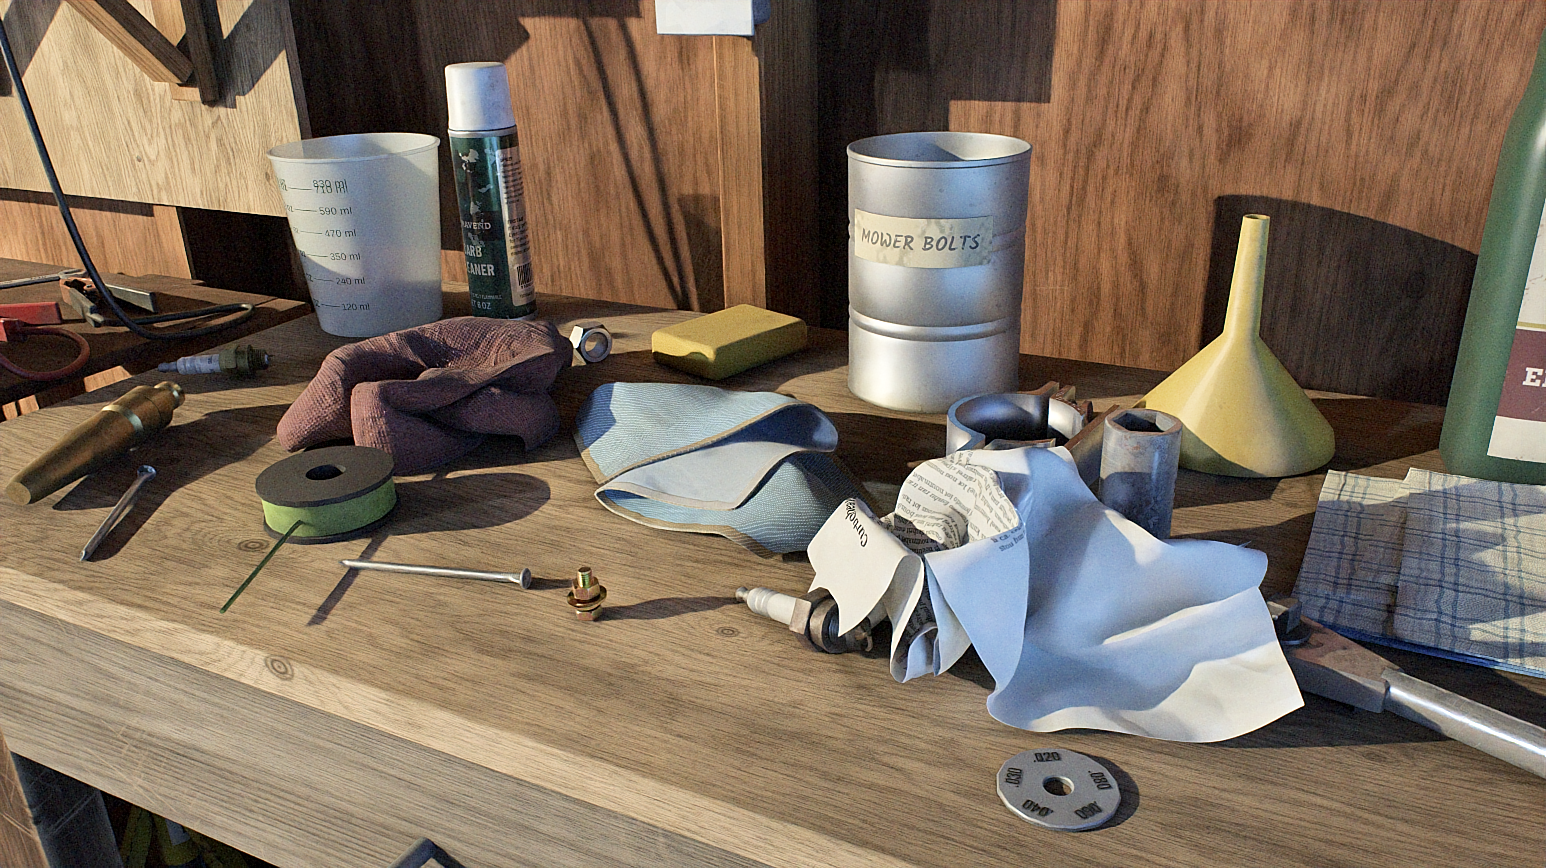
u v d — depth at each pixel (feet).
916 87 2.682
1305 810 1.169
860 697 1.362
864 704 1.349
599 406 2.069
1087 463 1.831
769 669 1.419
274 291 3.915
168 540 1.773
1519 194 1.654
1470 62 2.190
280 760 1.626
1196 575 1.361
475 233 2.650
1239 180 2.444
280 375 2.454
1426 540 1.606
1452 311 2.352
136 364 3.665
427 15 3.228
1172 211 2.526
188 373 2.414
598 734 1.310
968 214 2.022
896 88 2.704
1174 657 1.355
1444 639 1.408
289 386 2.390
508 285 2.699
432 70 3.288
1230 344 1.931
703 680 1.401
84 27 3.380
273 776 1.649
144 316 3.117
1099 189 2.579
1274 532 1.706
